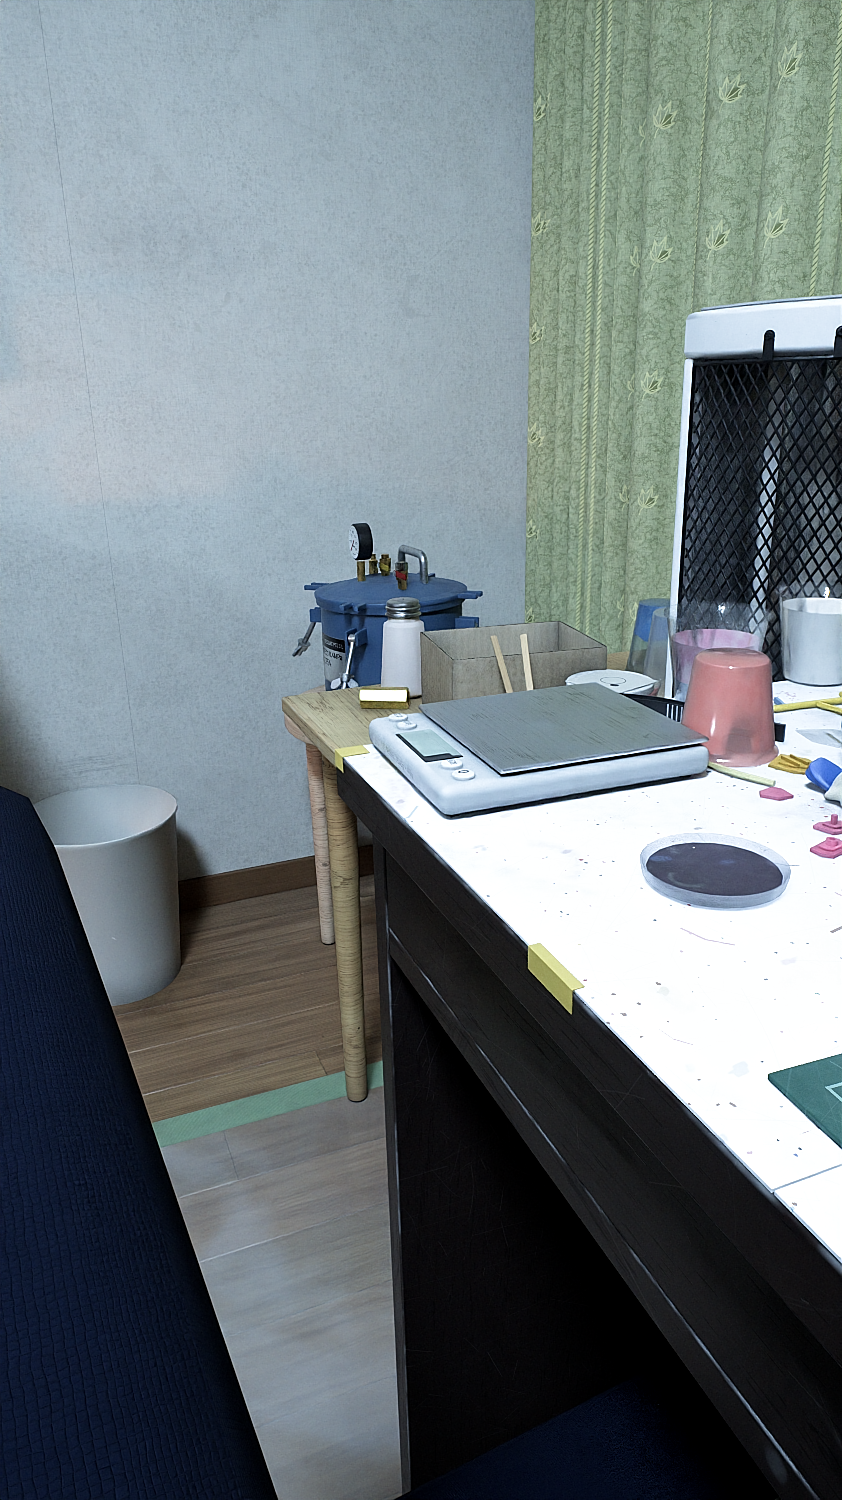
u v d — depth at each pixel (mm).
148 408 1521
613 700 490
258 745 1754
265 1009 1497
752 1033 266
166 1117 1276
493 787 404
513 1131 585
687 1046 262
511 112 1586
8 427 1459
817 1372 233
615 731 445
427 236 1596
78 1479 81
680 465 792
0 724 1582
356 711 1088
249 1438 103
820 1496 239
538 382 1678
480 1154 581
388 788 440
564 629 1082
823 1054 257
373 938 1685
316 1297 1015
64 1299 98
